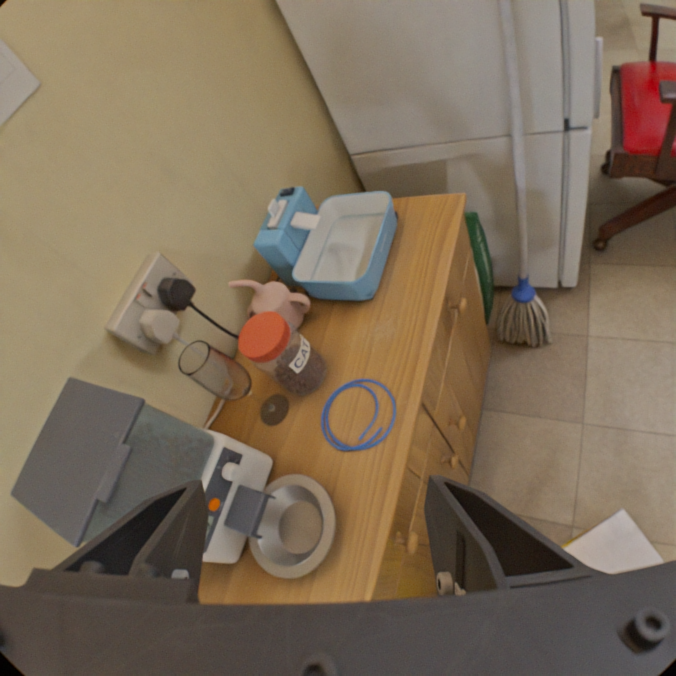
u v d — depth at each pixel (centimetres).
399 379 64.4
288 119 93.6
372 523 55.0
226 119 76.5
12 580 46.8
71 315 54.1
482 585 7.4
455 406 90.8
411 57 84.1
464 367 96.4
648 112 100.7
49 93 47.7
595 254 142.5
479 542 7.7
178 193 68.6
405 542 59.5
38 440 46.4
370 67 89.1
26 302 48.6
